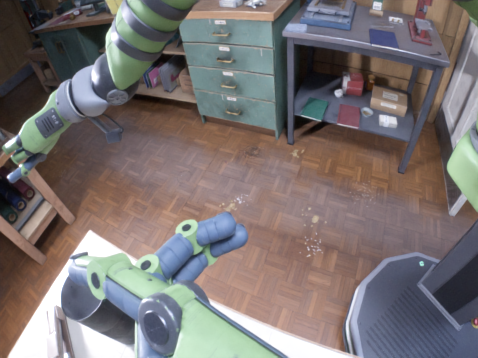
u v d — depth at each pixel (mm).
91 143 2231
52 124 354
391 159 1776
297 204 1624
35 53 2543
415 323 876
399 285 987
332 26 1353
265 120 1889
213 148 2011
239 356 71
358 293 1006
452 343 794
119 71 320
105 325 402
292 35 1371
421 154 1777
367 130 1617
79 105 343
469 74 1383
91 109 352
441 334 827
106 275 99
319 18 1371
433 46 1195
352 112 1714
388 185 1638
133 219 1657
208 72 1798
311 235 1480
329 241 1443
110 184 1877
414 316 894
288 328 1171
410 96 1815
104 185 1877
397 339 853
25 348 484
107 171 1971
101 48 2329
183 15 283
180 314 82
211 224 153
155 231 1587
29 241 1360
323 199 1627
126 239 1563
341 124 1654
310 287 1290
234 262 1421
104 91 341
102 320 391
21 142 338
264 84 1684
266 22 1388
